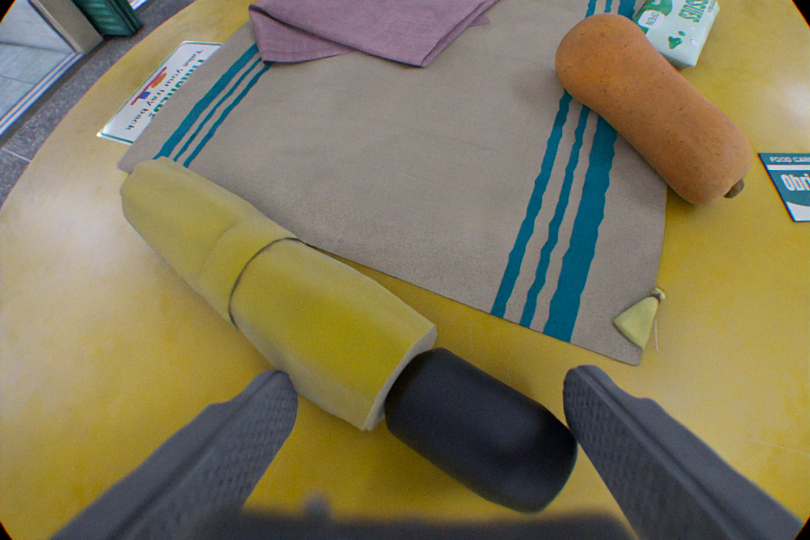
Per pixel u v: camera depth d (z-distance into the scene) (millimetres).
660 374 157
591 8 273
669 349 161
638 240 183
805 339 153
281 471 157
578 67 189
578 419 119
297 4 274
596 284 177
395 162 217
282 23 287
